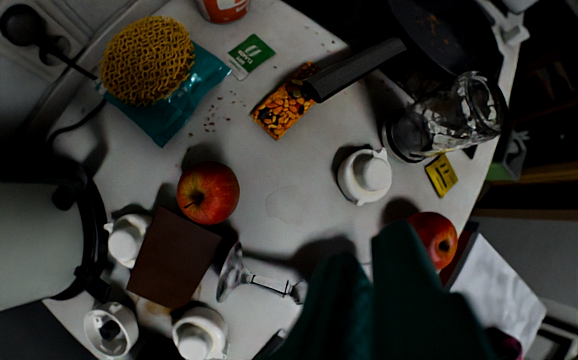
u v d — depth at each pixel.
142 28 0.190
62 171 0.124
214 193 0.177
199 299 0.219
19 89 0.149
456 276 0.270
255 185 0.242
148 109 0.219
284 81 0.261
